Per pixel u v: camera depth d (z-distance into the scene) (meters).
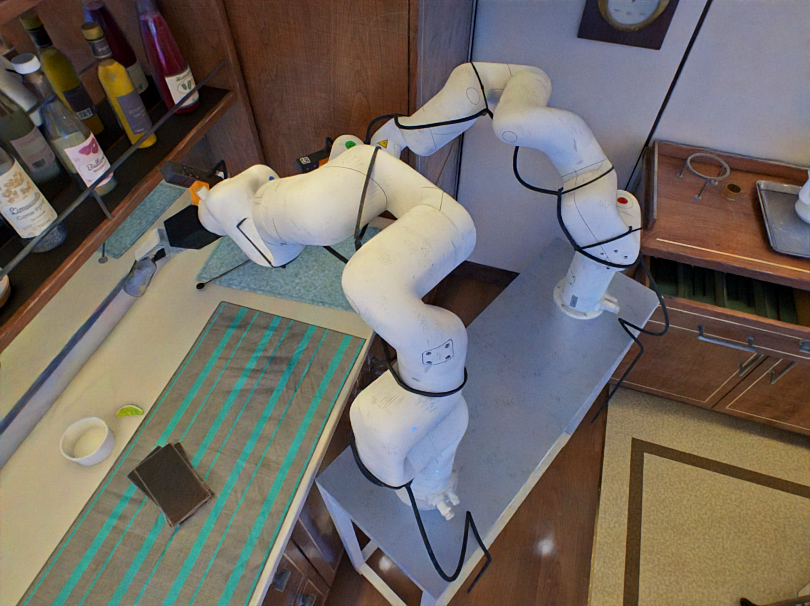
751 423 2.055
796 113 1.493
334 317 1.239
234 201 0.743
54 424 1.067
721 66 1.459
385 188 0.589
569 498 1.873
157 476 0.970
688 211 1.534
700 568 1.732
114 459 1.023
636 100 1.608
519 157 1.900
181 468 0.981
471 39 1.630
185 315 1.241
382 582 1.585
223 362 1.160
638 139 1.704
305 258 1.350
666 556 1.755
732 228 1.491
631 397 2.123
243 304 1.262
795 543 1.780
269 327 1.219
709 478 1.919
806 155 1.576
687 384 1.895
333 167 0.569
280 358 1.167
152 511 0.962
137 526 0.945
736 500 1.870
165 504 0.939
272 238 0.654
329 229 0.557
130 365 1.155
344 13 1.051
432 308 0.557
